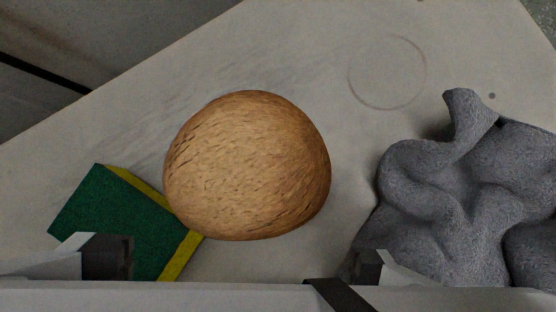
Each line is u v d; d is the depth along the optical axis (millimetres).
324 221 334
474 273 281
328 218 334
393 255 263
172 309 78
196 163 232
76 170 347
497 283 290
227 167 230
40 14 395
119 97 353
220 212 242
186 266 334
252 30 355
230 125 233
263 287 94
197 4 484
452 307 104
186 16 490
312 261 331
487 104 340
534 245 280
